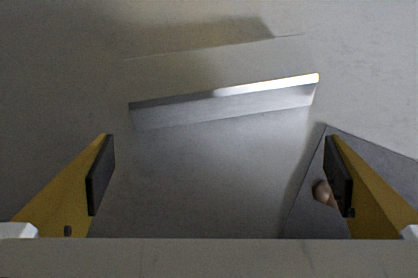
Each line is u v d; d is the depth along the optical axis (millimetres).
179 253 85
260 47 248
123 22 284
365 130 259
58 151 255
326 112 263
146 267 82
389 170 246
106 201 246
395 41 279
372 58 275
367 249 86
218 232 240
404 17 284
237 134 258
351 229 152
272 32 281
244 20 284
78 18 285
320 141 251
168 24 283
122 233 240
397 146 256
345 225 236
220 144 256
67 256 85
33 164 253
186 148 256
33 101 266
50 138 258
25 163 253
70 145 256
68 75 272
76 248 87
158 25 283
